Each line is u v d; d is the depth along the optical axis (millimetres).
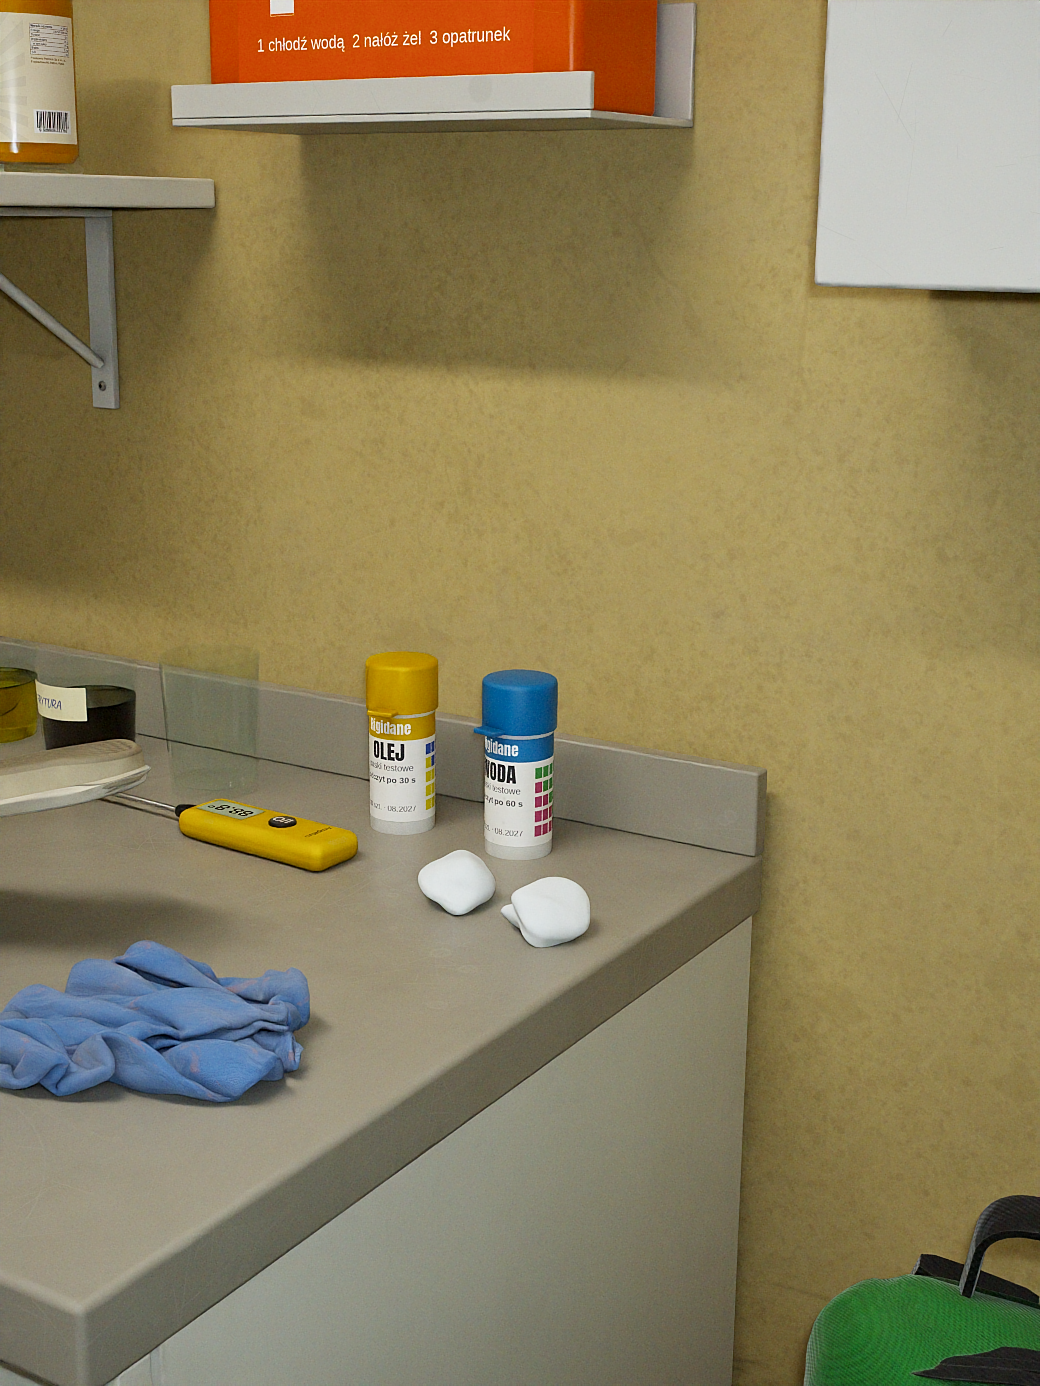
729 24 983
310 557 1204
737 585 1047
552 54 927
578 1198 926
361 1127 740
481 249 1090
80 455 1292
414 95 959
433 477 1141
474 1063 809
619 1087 949
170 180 1144
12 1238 652
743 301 1011
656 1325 1031
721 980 1043
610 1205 959
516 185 1069
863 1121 1074
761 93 982
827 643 1025
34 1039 755
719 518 1045
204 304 1207
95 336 1252
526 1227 882
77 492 1301
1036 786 979
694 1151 1043
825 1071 1081
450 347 1115
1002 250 784
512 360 1094
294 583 1215
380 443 1156
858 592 1010
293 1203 706
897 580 997
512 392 1099
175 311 1221
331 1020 831
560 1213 911
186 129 1186
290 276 1167
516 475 1109
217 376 1214
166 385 1238
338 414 1169
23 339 1298
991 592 971
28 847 1053
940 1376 782
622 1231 976
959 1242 1058
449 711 1170
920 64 786
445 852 1052
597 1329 966
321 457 1183
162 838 1070
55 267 1269
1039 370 935
